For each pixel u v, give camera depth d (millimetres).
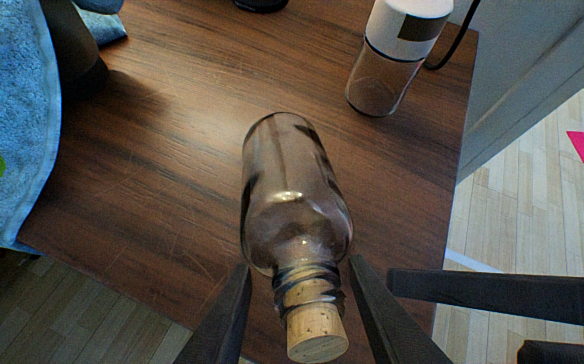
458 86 335
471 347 991
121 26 321
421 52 229
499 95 474
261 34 349
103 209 227
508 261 1156
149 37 328
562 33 374
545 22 372
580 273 1159
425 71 343
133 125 268
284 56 333
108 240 216
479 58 440
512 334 1024
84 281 981
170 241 219
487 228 1219
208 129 273
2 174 225
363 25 376
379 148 281
